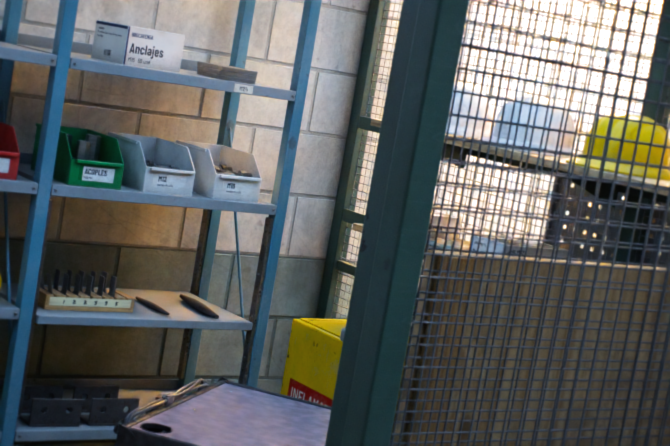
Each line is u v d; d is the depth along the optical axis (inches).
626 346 72.88
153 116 164.29
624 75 64.23
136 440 112.18
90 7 157.16
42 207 140.17
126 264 166.04
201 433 115.04
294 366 155.77
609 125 64.13
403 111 57.84
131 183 149.12
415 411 60.90
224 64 168.36
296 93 154.76
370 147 183.19
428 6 57.00
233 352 177.16
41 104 156.08
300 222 179.16
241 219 174.00
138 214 165.67
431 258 64.42
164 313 152.75
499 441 68.93
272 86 157.29
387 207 58.25
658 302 73.64
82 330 164.42
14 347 141.45
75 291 148.21
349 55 178.48
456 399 64.88
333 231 181.23
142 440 112.02
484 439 63.54
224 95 166.69
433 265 64.33
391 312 58.11
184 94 166.06
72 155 151.93
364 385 58.68
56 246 160.45
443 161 59.06
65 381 161.86
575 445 72.12
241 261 175.20
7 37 148.72
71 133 151.37
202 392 127.68
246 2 164.43
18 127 155.06
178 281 170.56
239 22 165.10
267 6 170.21
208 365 175.39
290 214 178.04
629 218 141.22
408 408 65.12
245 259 175.48
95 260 163.62
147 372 170.55
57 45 138.12
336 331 153.13
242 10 164.74
